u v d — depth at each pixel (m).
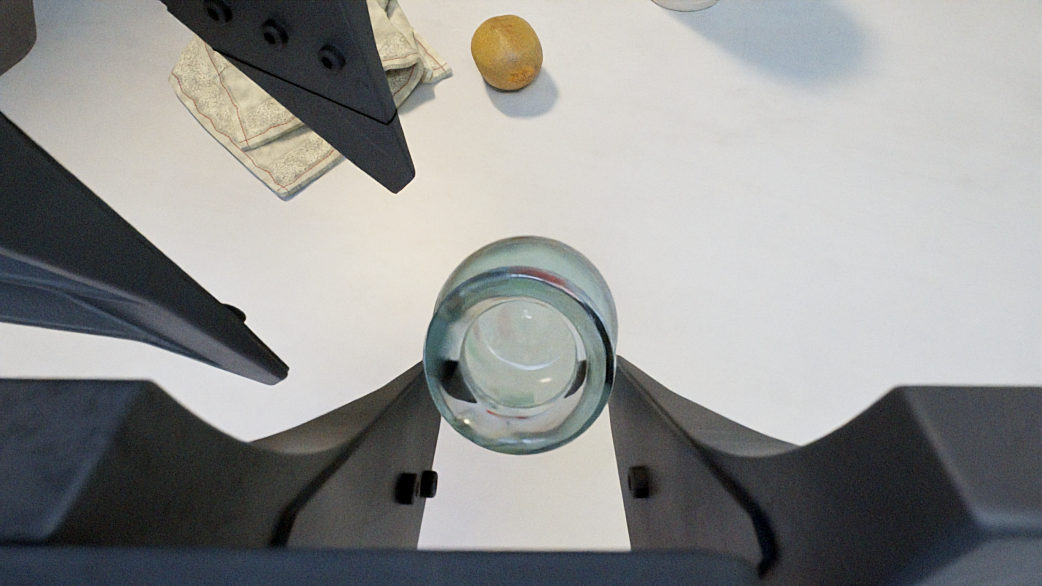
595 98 0.420
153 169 0.410
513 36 0.392
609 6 0.461
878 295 0.343
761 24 0.445
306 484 0.069
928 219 0.363
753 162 0.389
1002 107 0.399
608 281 0.355
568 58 0.438
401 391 0.113
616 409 0.141
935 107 0.402
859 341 0.331
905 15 0.442
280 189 0.390
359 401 0.106
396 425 0.105
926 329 0.332
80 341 0.353
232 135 0.415
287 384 0.335
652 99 0.417
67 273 0.084
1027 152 0.382
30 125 0.434
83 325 0.116
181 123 0.427
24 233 0.076
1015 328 0.330
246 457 0.054
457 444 0.316
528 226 0.375
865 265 0.352
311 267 0.369
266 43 0.135
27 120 0.436
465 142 0.407
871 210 0.368
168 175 0.407
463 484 0.307
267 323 0.353
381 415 0.099
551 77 0.431
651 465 0.108
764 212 0.371
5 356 0.351
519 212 0.380
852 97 0.409
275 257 0.373
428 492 0.129
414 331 0.346
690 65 0.429
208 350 0.120
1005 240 0.355
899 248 0.356
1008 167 0.378
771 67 0.425
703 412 0.101
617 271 0.358
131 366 0.345
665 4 0.453
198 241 0.381
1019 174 0.375
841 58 0.426
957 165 0.380
